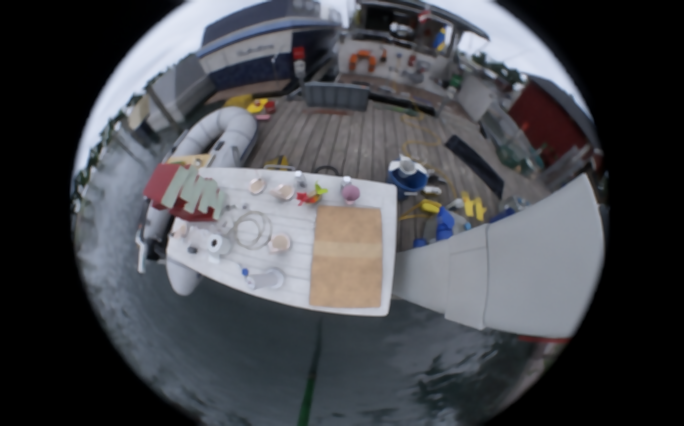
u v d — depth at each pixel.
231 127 1.043
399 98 1.951
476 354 0.872
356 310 0.413
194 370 0.592
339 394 0.789
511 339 0.815
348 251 0.478
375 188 0.580
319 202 0.549
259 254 0.465
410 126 1.599
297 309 1.221
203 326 0.989
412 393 0.732
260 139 1.423
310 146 1.382
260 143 1.398
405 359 0.995
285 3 0.659
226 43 1.105
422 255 0.450
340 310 0.412
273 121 1.549
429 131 1.584
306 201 0.488
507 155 1.528
